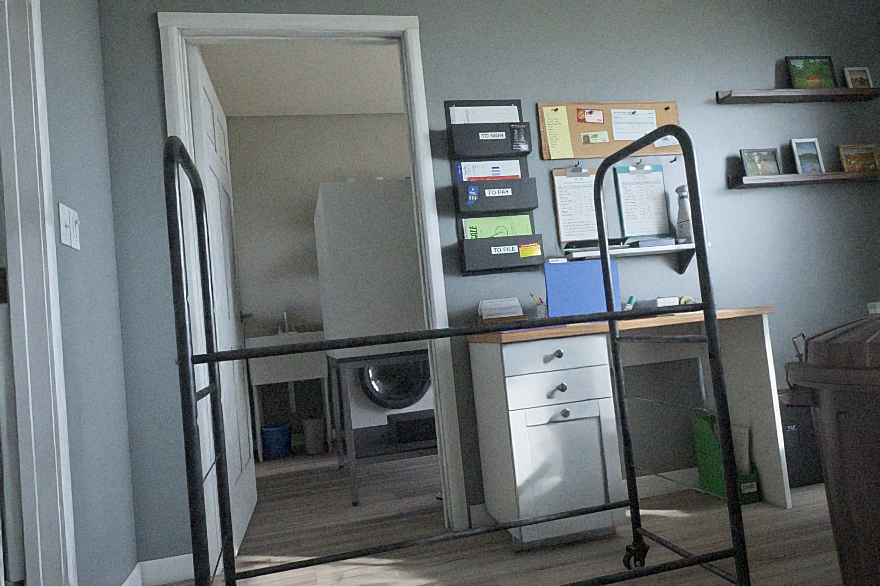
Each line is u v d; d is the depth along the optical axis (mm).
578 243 2675
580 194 2765
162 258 2369
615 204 2813
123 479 2185
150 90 2408
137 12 2420
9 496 1574
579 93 2817
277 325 5067
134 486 2286
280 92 4730
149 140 2393
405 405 4412
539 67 2783
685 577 1889
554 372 2216
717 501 2565
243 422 3040
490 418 2381
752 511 2404
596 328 2240
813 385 1213
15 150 1636
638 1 2924
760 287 2948
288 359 4493
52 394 1618
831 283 3040
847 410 1175
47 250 1643
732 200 2952
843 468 1204
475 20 2733
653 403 2777
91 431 1897
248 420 3227
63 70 1928
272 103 4931
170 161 1274
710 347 1541
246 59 4128
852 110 3151
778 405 2417
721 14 3022
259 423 4433
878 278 3104
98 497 1909
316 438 4538
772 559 1954
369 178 5332
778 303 2963
